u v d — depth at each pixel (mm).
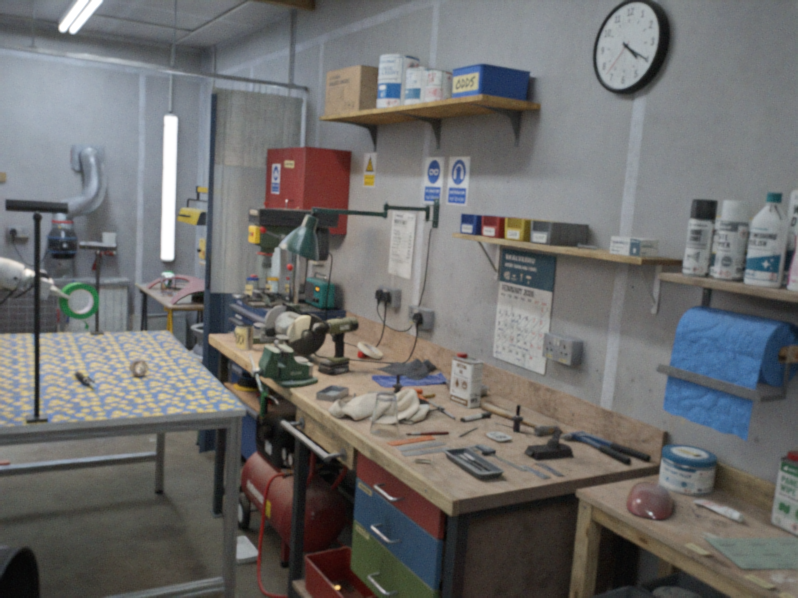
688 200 2121
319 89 4286
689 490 1961
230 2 4587
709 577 1625
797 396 1849
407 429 2359
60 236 5718
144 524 3560
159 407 2552
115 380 2851
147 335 3707
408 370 3109
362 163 3838
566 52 2540
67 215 5722
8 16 5413
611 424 2355
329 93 3593
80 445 4536
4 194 5689
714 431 2055
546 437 2376
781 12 1875
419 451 2158
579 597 1965
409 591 2063
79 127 5875
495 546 2014
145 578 3081
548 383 2636
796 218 1802
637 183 2280
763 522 1825
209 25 5301
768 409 1916
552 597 2155
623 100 2324
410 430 2351
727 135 2011
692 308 1942
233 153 4284
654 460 2209
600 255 2184
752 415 1955
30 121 5700
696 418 1857
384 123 3604
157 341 3586
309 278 4142
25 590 1387
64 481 3992
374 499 2234
